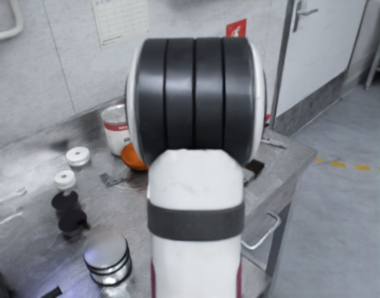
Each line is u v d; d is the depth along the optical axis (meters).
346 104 2.966
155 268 0.164
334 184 2.115
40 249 0.710
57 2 0.883
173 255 0.154
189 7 1.231
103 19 0.996
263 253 1.708
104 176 0.896
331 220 1.872
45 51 0.916
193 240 0.150
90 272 0.629
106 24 1.011
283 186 0.872
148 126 0.144
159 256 0.160
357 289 1.529
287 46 1.888
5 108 0.904
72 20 0.933
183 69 0.141
